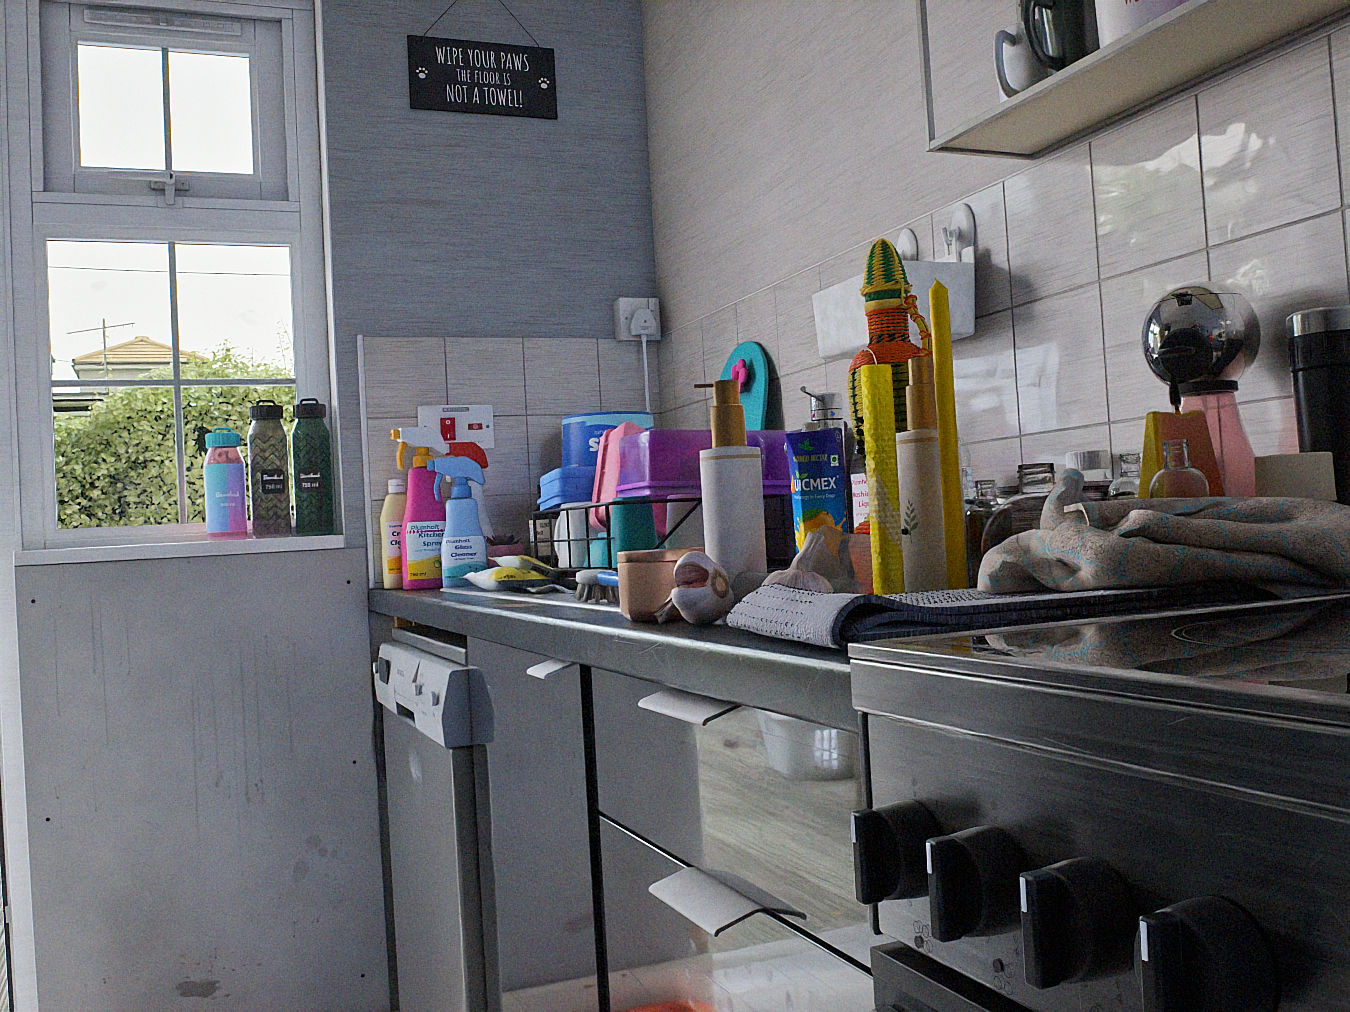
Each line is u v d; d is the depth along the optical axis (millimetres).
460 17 2443
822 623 707
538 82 2491
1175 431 993
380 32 2381
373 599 2266
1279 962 374
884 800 586
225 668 2217
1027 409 1470
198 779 2191
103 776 2132
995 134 1354
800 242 1990
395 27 2393
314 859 2261
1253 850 382
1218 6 1029
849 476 1864
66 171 2262
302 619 2272
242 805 2217
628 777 1086
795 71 1980
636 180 2572
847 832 730
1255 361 1156
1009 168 1492
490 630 1428
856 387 1116
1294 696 362
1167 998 379
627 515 1734
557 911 1294
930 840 495
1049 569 810
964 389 1585
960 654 524
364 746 2304
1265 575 752
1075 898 430
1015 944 497
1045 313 1432
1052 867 446
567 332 2500
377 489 2336
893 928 583
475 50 2444
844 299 1595
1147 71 1178
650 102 2564
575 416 2212
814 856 770
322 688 2280
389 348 2356
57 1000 2088
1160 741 413
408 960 2053
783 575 967
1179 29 1076
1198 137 1207
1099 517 835
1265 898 379
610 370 2524
